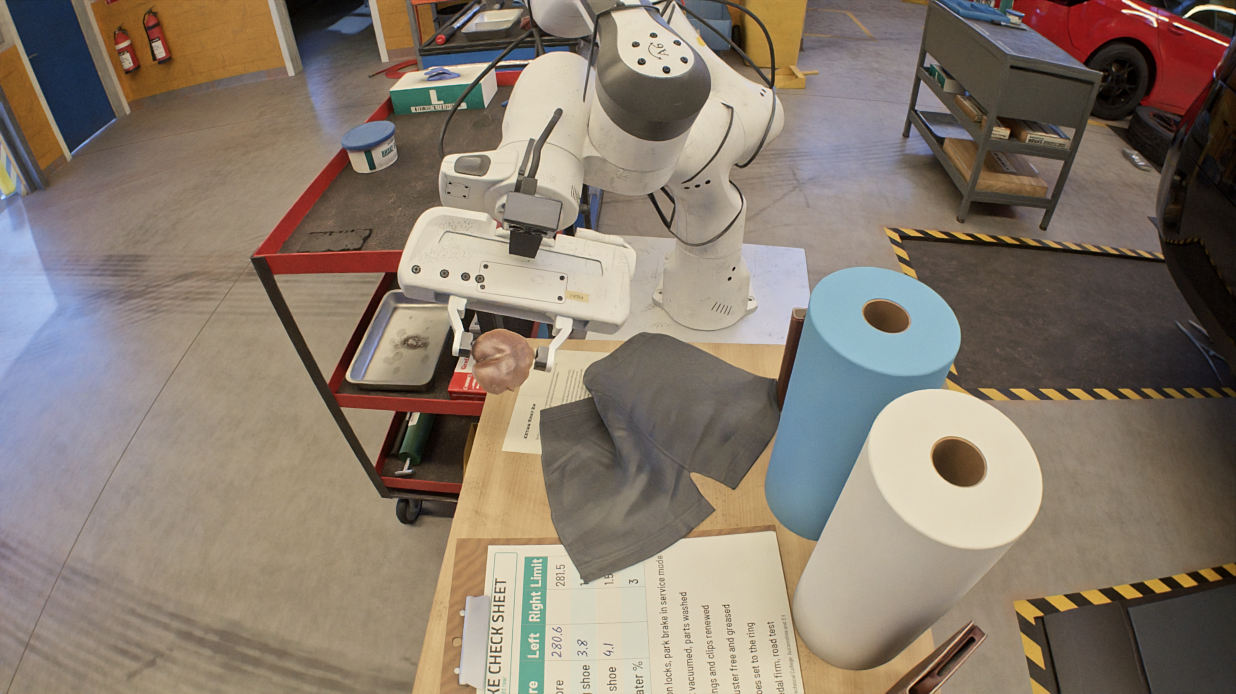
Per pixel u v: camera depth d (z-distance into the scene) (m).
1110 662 1.085
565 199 0.529
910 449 0.366
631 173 0.566
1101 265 2.285
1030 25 3.371
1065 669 1.120
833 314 0.460
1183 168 1.339
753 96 0.825
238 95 4.365
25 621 1.243
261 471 1.690
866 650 0.451
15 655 1.157
